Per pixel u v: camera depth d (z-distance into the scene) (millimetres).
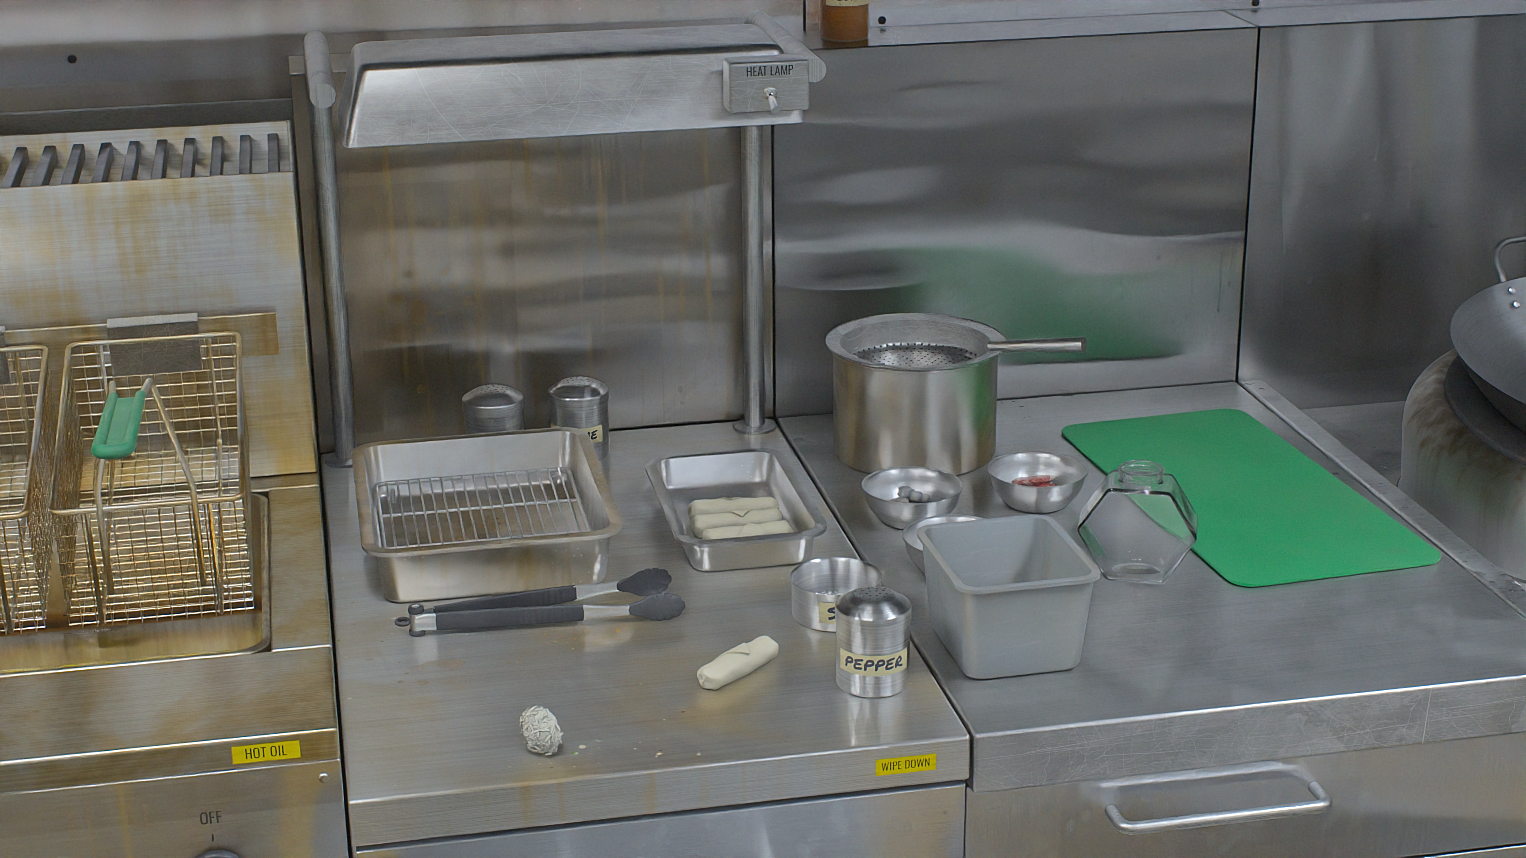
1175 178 2837
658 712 2106
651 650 2228
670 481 2603
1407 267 2942
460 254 2689
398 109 2234
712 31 2371
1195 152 2831
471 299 2710
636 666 2195
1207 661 2192
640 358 2779
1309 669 2174
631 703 2124
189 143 2548
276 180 2370
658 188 2710
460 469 2601
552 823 2005
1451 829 2225
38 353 2353
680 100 2284
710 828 2039
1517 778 2220
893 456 2630
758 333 2752
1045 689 2141
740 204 2738
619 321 2757
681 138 2696
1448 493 2529
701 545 2368
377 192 2646
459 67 2241
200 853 1948
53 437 2340
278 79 2696
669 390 2801
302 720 1948
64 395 2259
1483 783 2214
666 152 2698
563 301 2734
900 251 2798
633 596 2346
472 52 2280
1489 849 2246
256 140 2594
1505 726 2172
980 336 2714
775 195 2743
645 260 2737
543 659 2212
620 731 2073
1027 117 2772
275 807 1948
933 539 2252
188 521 2311
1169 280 2881
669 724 2084
